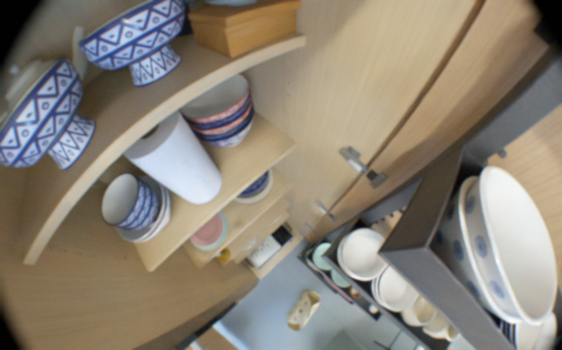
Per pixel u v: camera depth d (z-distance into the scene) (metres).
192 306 0.411
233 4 0.154
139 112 0.155
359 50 0.187
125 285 0.256
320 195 0.635
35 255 0.093
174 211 0.421
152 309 0.275
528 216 0.077
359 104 0.255
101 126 0.152
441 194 0.110
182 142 0.262
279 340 1.317
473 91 0.111
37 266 0.097
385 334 1.297
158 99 0.161
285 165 0.701
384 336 1.290
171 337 0.256
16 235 0.080
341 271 0.345
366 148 0.311
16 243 0.076
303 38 0.225
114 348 0.135
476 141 0.107
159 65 0.169
